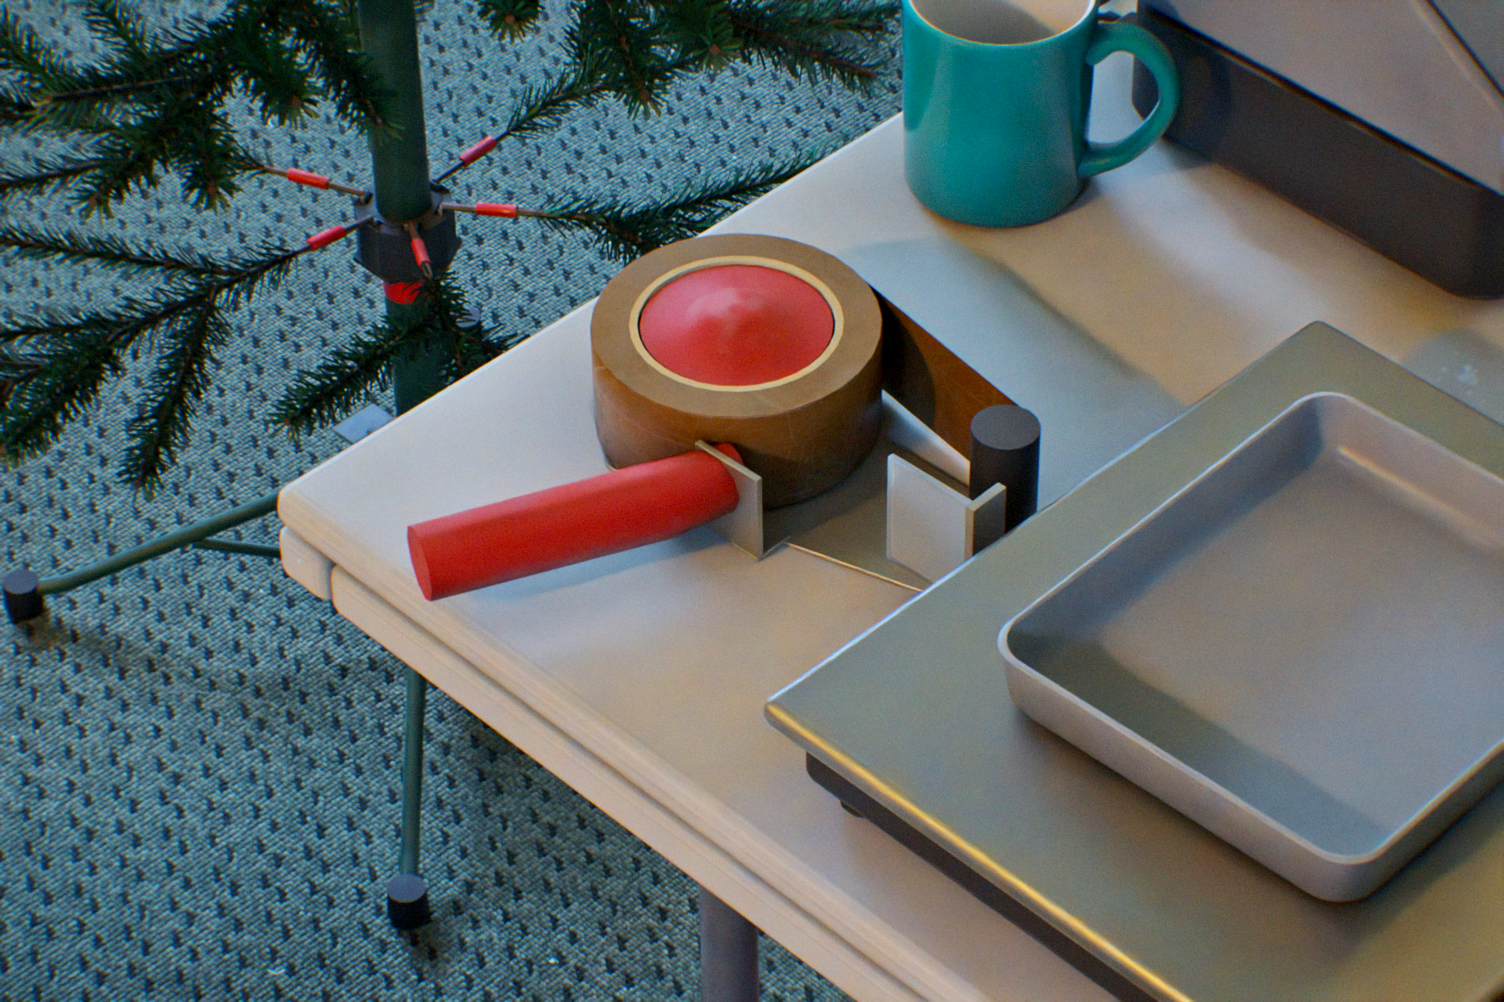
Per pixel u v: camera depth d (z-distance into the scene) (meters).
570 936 2.410
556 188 2.940
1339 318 1.662
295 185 2.948
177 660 2.588
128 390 2.783
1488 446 1.534
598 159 2.964
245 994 2.382
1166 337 1.655
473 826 2.477
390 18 2.294
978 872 1.391
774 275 1.609
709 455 1.545
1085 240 1.703
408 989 2.382
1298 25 1.650
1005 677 1.448
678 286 1.605
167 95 2.039
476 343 2.270
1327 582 1.474
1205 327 1.660
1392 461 1.506
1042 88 1.658
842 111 3.002
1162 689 1.435
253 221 2.918
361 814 2.486
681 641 1.530
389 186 2.373
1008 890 1.382
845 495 1.586
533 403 1.632
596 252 2.885
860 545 1.564
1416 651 1.447
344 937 2.413
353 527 1.580
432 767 2.515
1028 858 1.383
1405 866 1.378
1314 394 1.512
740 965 1.779
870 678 1.448
